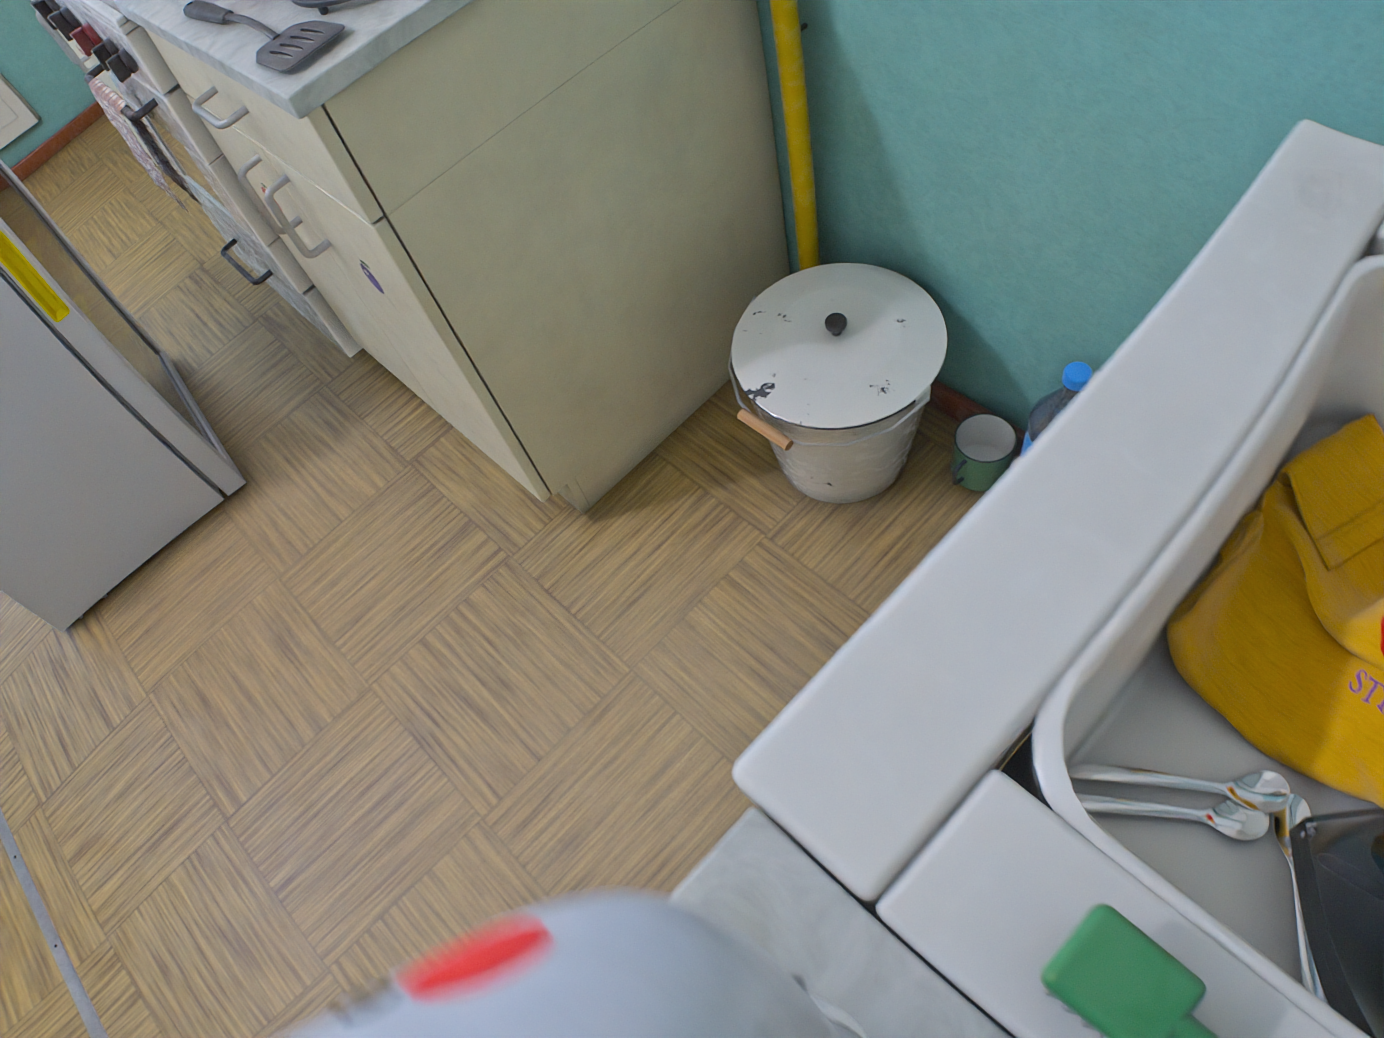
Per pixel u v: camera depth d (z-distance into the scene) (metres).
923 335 1.234
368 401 1.752
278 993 1.226
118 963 1.280
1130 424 0.467
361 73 0.824
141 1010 1.237
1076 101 0.902
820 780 0.408
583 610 1.441
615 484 1.549
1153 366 0.481
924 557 1.377
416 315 1.107
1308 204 0.518
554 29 0.959
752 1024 0.093
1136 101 0.843
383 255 1.005
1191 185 0.866
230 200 1.391
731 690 1.330
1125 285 1.039
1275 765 0.508
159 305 2.037
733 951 0.106
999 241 1.145
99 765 1.464
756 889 0.392
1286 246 0.505
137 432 1.472
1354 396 0.580
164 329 1.988
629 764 1.304
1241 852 0.489
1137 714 0.543
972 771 0.399
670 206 1.250
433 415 1.704
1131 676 0.543
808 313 1.280
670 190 1.232
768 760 0.417
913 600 0.442
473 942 0.111
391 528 1.592
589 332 1.279
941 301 1.319
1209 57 0.735
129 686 1.532
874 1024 0.357
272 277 1.732
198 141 1.281
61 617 1.580
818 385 1.218
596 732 1.337
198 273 2.064
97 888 1.350
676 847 1.235
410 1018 0.092
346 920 1.266
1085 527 0.444
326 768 1.389
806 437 1.253
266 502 1.675
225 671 1.510
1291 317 0.480
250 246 1.613
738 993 0.097
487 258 1.078
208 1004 1.230
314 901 1.288
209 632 1.555
